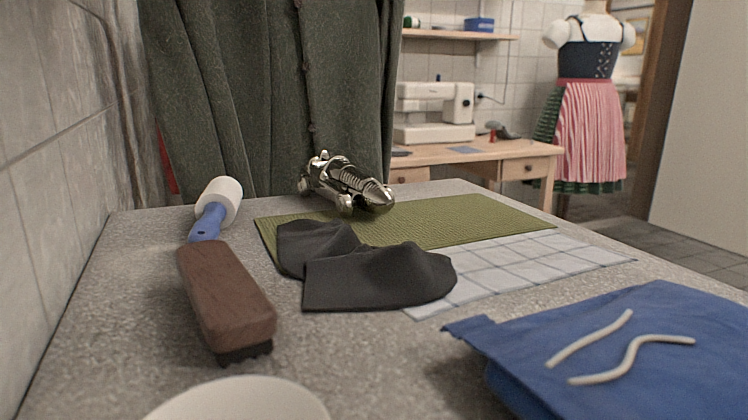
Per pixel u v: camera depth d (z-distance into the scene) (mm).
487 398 297
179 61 772
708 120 2961
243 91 885
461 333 320
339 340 359
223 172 854
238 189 660
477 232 594
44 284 363
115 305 407
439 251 537
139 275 465
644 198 3493
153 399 292
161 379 311
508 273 480
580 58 2276
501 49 2536
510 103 2668
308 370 323
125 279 456
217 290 353
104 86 762
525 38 2580
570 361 279
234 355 322
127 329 370
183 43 761
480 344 299
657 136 3340
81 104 574
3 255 295
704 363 283
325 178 697
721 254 2881
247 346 326
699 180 3055
